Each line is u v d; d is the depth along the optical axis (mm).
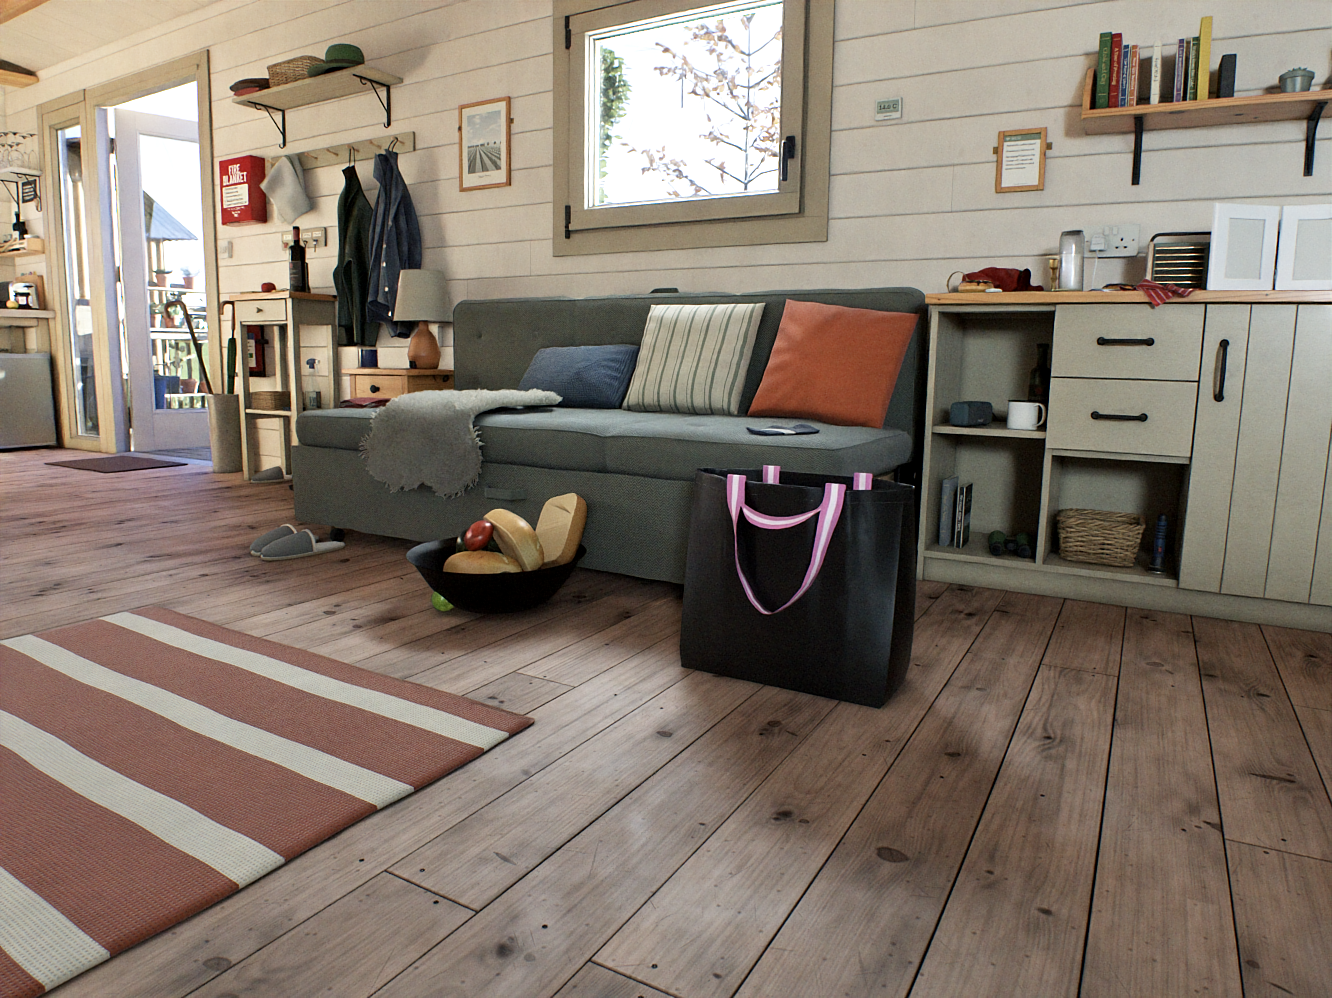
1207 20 2076
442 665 1692
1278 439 1930
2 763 1217
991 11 2473
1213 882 989
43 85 5148
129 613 1952
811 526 1518
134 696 1483
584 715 1468
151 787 1169
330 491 2741
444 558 2197
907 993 817
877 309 2532
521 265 3451
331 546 2663
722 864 1032
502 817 1131
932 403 2338
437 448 2419
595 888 981
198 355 4241
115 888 935
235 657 1687
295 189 3946
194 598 2117
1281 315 1896
